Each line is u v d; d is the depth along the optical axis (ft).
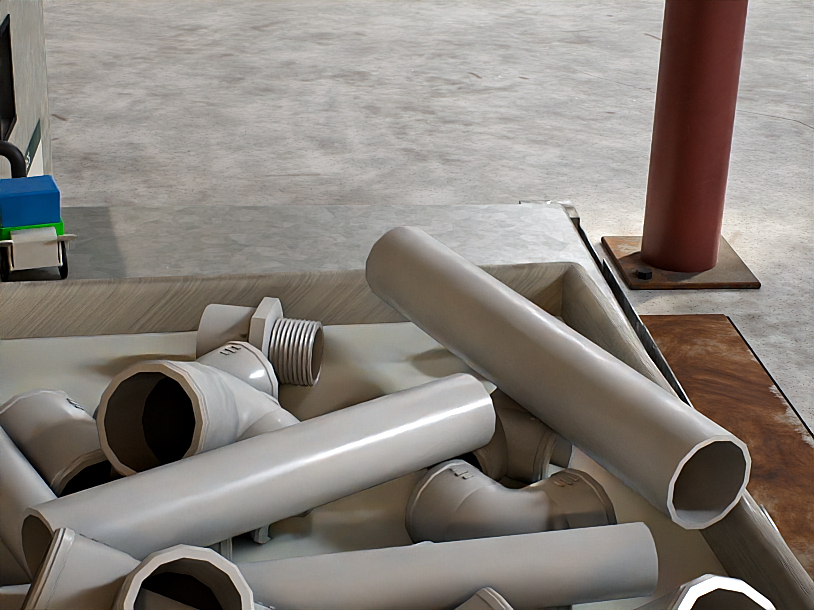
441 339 1.919
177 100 7.641
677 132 5.488
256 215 2.711
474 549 1.382
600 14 9.725
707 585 1.110
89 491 1.403
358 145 7.057
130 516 1.388
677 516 1.562
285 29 9.085
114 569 1.219
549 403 1.712
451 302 1.891
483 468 1.748
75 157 6.771
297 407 1.951
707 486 1.627
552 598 1.389
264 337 1.950
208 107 7.545
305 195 6.405
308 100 7.713
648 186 5.686
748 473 1.592
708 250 5.674
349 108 7.605
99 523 1.370
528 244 2.622
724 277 5.648
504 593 1.373
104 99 7.619
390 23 9.310
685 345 5.110
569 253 2.590
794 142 7.323
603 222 6.221
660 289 5.588
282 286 2.144
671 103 5.469
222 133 7.161
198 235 2.612
